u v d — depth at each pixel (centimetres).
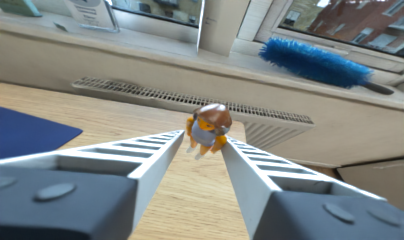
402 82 49.3
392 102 37.2
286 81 34.1
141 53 30.8
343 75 32.9
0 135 20.8
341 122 52.9
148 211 17.3
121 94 37.2
